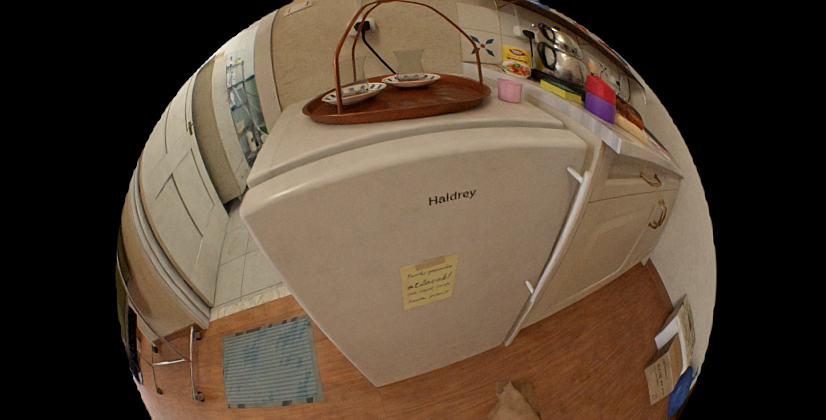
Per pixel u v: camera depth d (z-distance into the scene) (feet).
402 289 1.410
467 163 0.900
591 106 0.900
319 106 1.299
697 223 1.329
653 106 1.031
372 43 1.422
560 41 0.778
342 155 0.840
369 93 1.101
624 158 1.035
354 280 1.231
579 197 1.034
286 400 2.881
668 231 2.682
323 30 1.084
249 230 0.808
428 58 1.703
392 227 1.048
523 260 1.597
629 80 1.252
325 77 1.600
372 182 0.851
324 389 3.014
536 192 1.127
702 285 1.367
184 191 2.971
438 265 1.342
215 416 2.541
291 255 0.976
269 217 0.800
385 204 0.945
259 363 3.183
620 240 2.000
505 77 1.384
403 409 2.850
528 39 1.387
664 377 1.825
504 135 0.886
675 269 2.626
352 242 1.040
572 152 0.960
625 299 3.374
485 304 1.923
